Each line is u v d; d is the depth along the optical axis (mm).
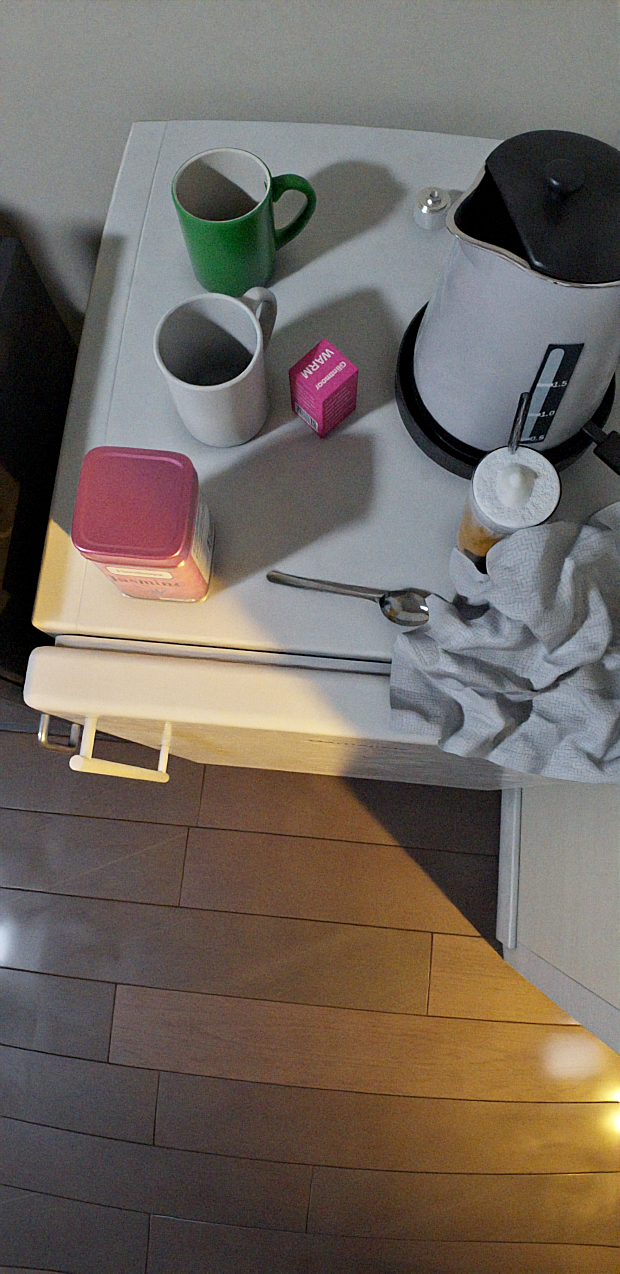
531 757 578
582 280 424
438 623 571
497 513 505
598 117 687
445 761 760
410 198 688
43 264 1005
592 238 422
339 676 603
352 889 1377
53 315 699
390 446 637
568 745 577
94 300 670
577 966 953
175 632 607
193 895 1379
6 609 660
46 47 654
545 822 1159
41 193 868
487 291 465
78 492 508
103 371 655
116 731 775
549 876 1114
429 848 1390
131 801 1415
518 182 432
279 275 672
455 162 697
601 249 422
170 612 610
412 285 668
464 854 1387
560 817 1087
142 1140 1290
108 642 622
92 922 1372
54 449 734
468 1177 1268
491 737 568
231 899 1377
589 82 646
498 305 467
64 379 742
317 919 1367
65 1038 1330
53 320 700
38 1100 1305
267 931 1364
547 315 455
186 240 615
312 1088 1309
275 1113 1300
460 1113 1295
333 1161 1280
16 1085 1311
